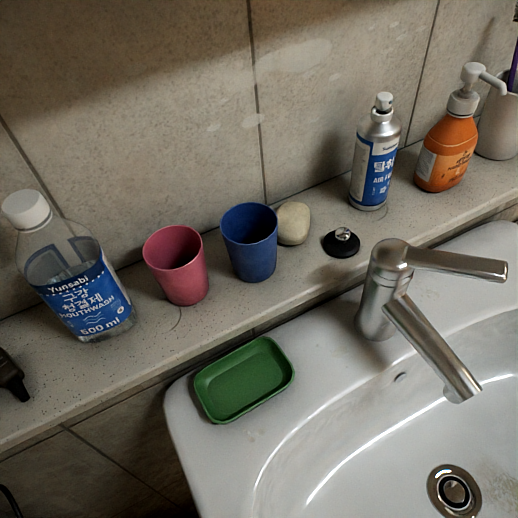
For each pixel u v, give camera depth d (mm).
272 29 431
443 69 587
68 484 605
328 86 515
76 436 520
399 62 541
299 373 514
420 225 564
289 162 574
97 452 577
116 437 572
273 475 484
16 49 342
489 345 600
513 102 556
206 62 423
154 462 700
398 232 560
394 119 500
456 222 572
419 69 566
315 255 548
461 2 520
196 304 518
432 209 580
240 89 462
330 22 456
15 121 379
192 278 475
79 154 428
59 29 346
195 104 449
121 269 564
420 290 572
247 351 530
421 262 416
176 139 468
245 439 472
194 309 513
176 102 438
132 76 399
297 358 526
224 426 483
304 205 575
